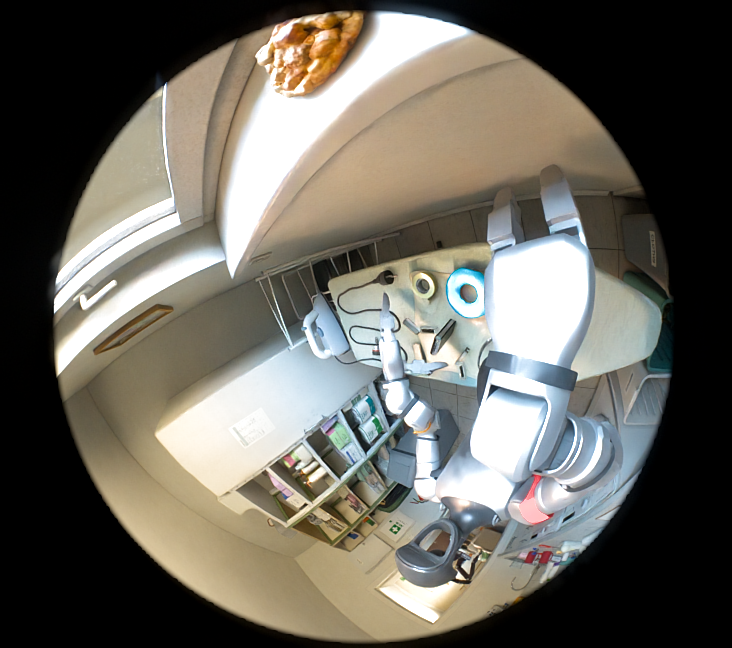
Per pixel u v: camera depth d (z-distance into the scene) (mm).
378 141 174
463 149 212
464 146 200
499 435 81
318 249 1200
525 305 90
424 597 1546
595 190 299
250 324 1337
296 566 1221
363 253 1668
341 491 1478
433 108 110
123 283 230
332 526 1385
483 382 305
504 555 704
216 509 959
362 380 1462
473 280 306
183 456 602
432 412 339
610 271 421
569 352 65
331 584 1008
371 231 1177
